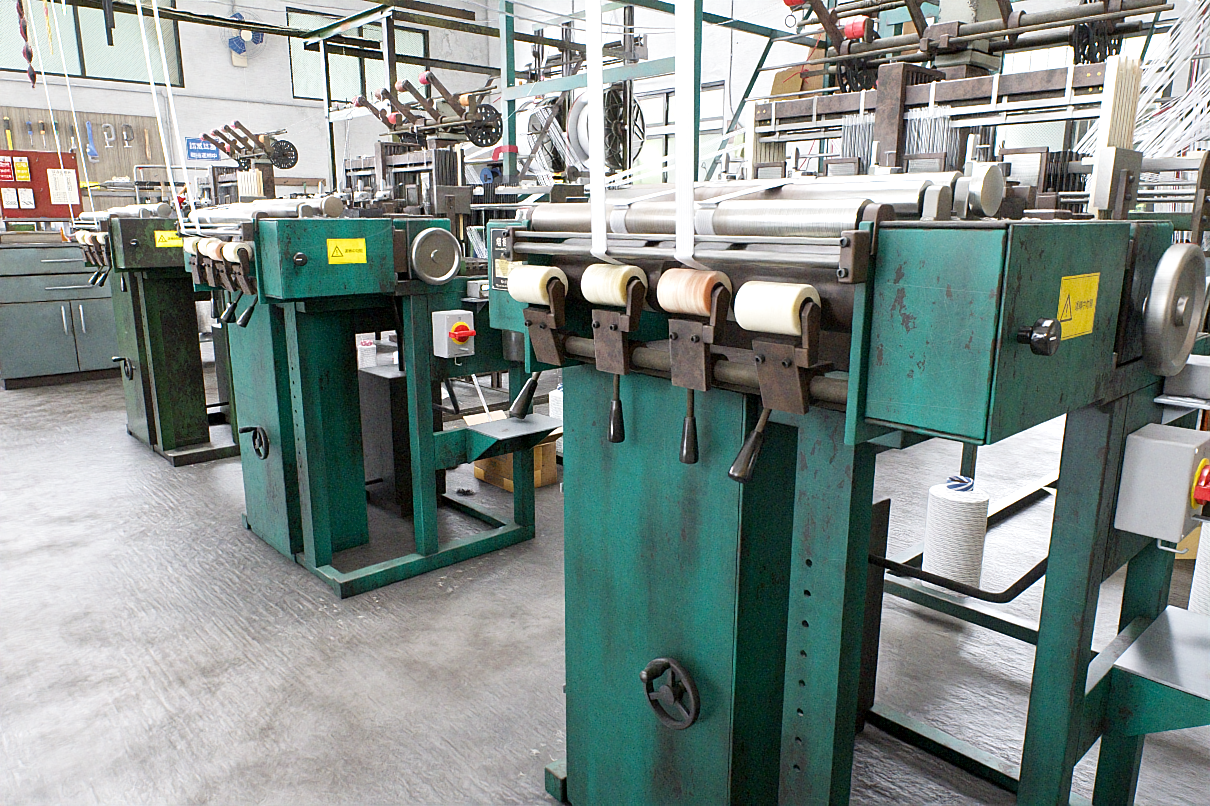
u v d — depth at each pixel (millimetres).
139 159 7431
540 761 1569
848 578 964
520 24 9167
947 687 1816
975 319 704
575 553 1308
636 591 1212
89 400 4652
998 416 715
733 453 1036
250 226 2021
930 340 736
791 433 1085
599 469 1233
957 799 1467
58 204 5252
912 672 1875
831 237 791
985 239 688
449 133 2609
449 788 1495
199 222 2337
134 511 2901
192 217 2359
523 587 2306
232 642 2008
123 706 1746
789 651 1036
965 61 1315
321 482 2328
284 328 2327
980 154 1215
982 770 1518
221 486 3169
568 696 1381
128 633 2052
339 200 2141
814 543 983
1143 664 1129
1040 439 3833
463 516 2851
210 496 3056
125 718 1704
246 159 3938
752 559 1073
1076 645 1015
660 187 1179
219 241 2179
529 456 2587
